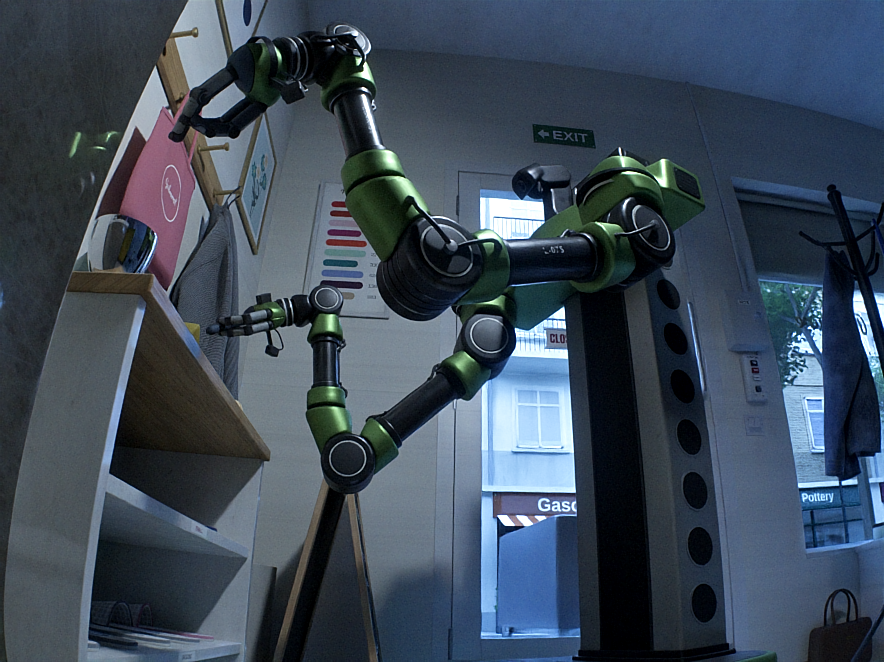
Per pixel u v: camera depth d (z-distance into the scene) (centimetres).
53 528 44.4
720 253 258.5
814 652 173.2
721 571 90.9
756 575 196.9
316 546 156.5
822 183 287.4
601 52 296.0
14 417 12.3
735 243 260.1
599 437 111.2
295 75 74.0
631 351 108.7
